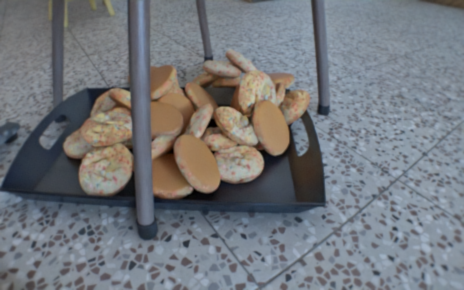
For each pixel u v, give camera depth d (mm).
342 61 899
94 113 593
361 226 394
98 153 445
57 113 573
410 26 1308
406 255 352
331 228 394
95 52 996
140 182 359
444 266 336
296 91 583
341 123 608
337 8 1563
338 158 516
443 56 972
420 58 946
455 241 364
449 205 416
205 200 395
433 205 418
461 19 1492
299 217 412
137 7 305
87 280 334
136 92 330
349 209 420
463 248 355
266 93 540
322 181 412
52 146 524
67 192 448
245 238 386
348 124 605
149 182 363
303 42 1046
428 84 773
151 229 378
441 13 1606
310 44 1029
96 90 681
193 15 1389
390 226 391
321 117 628
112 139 447
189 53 953
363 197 438
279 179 470
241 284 334
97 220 409
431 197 431
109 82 787
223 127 476
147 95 336
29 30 1321
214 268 351
